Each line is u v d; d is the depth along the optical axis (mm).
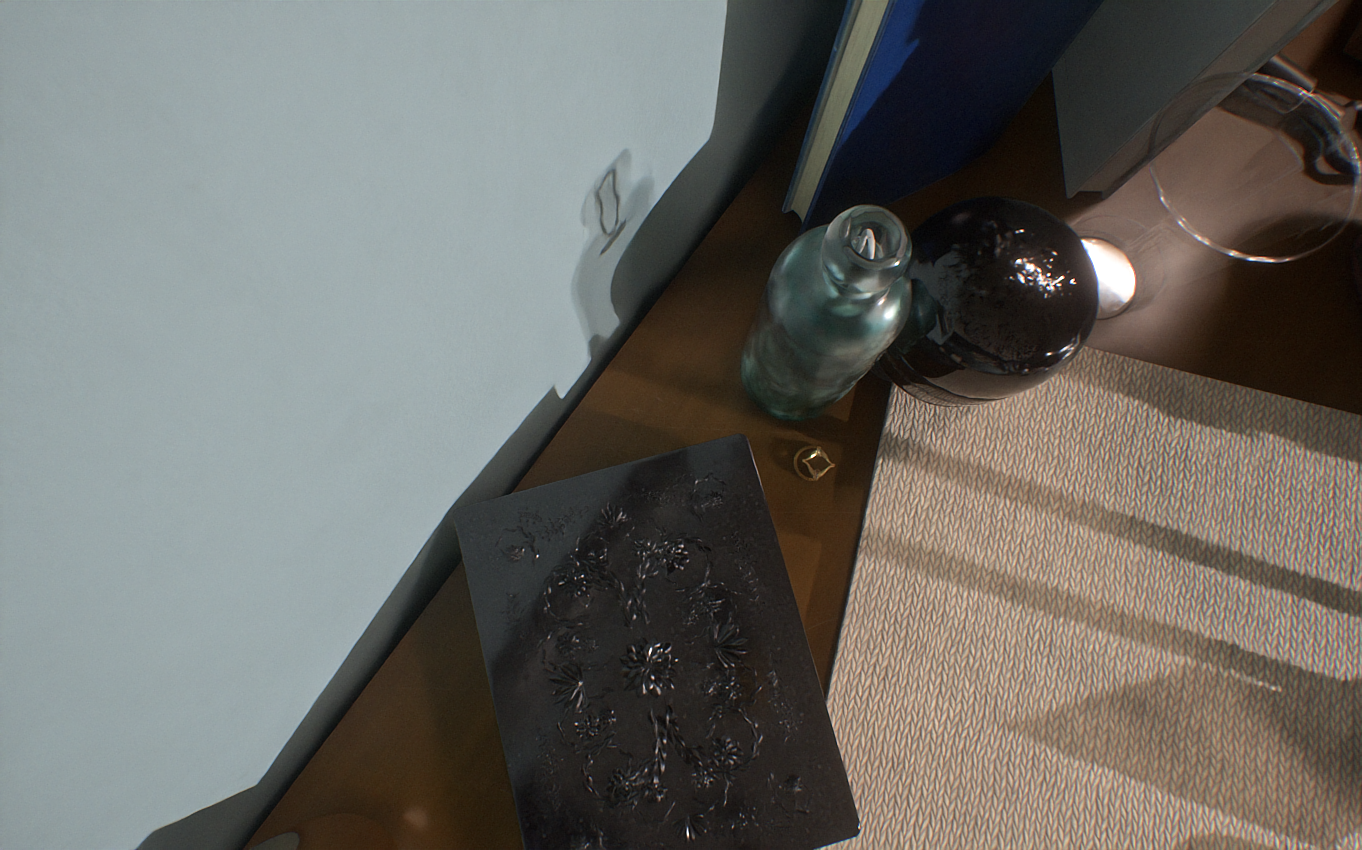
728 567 346
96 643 179
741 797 326
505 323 279
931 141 382
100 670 187
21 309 113
